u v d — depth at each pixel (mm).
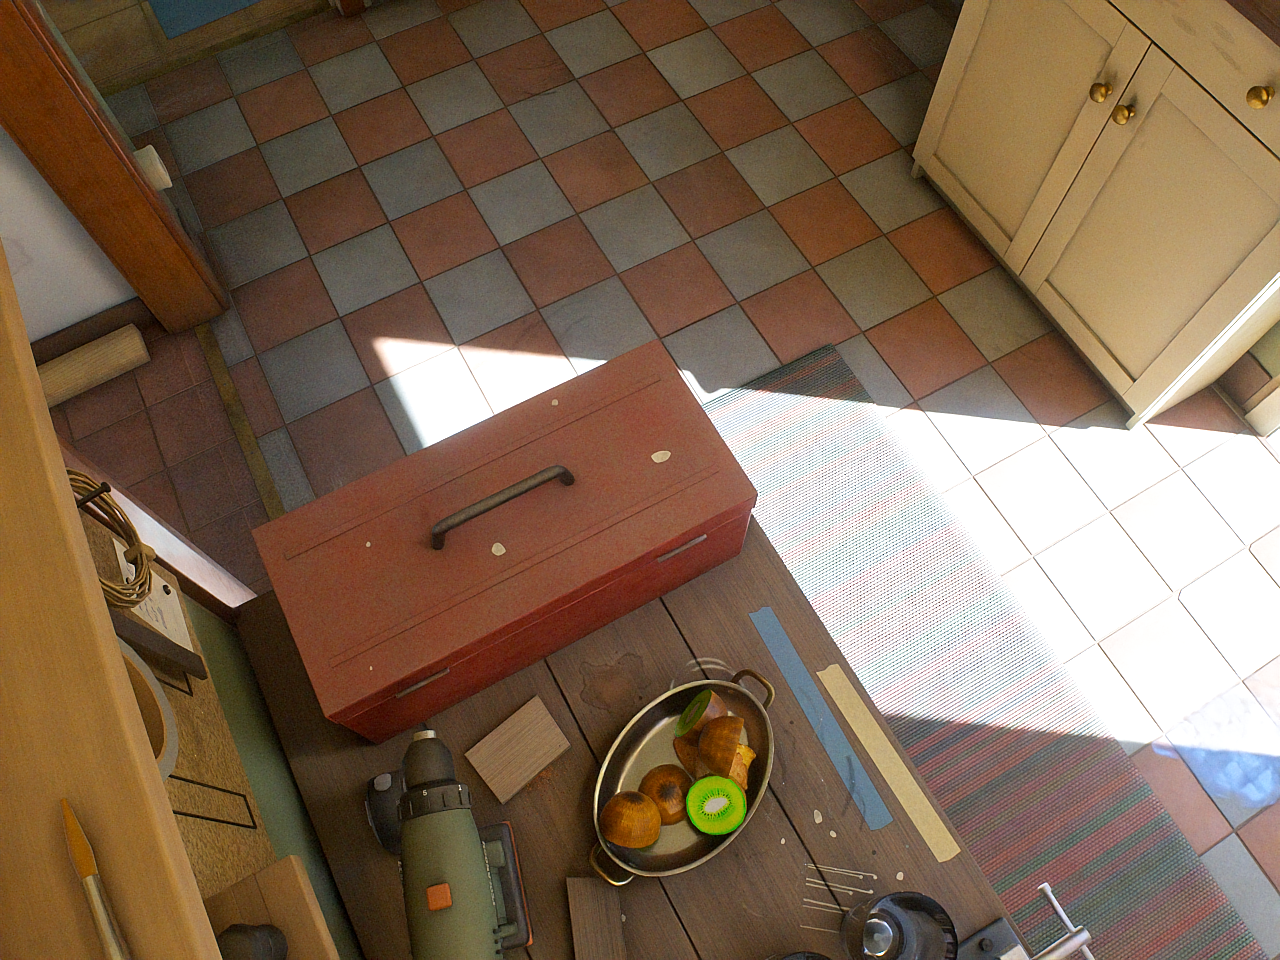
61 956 294
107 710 328
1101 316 1846
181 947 296
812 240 2151
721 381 1997
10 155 1596
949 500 1877
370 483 850
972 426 1946
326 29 2468
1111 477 1894
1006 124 1840
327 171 2256
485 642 807
